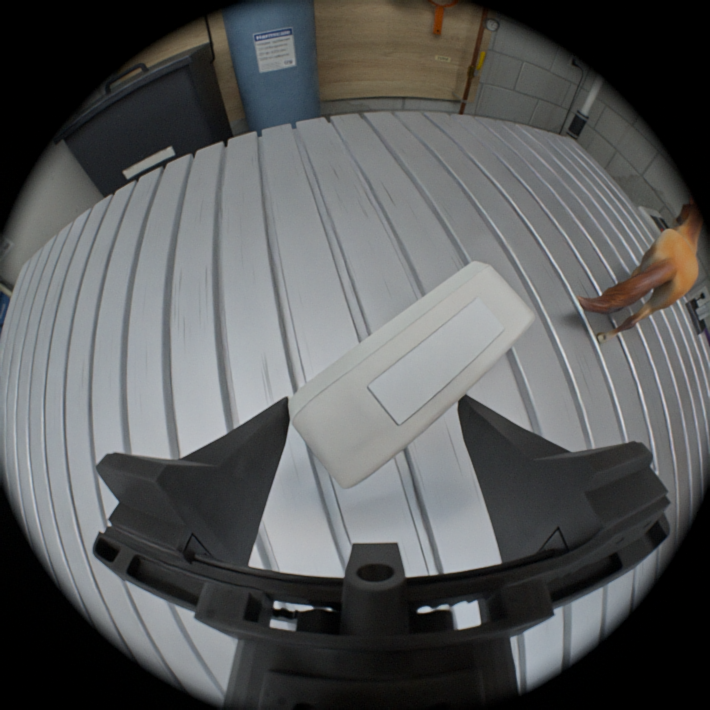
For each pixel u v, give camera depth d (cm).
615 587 11.9
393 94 82.0
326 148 27.9
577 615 11.6
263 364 19.1
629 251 25.1
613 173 81.5
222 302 22.1
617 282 22.5
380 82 75.5
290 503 16.2
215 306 20.9
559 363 20.3
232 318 20.3
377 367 11.2
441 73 71.8
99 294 21.7
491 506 8.7
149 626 11.3
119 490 5.2
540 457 6.7
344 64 65.0
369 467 10.1
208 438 17.4
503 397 18.4
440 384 10.9
